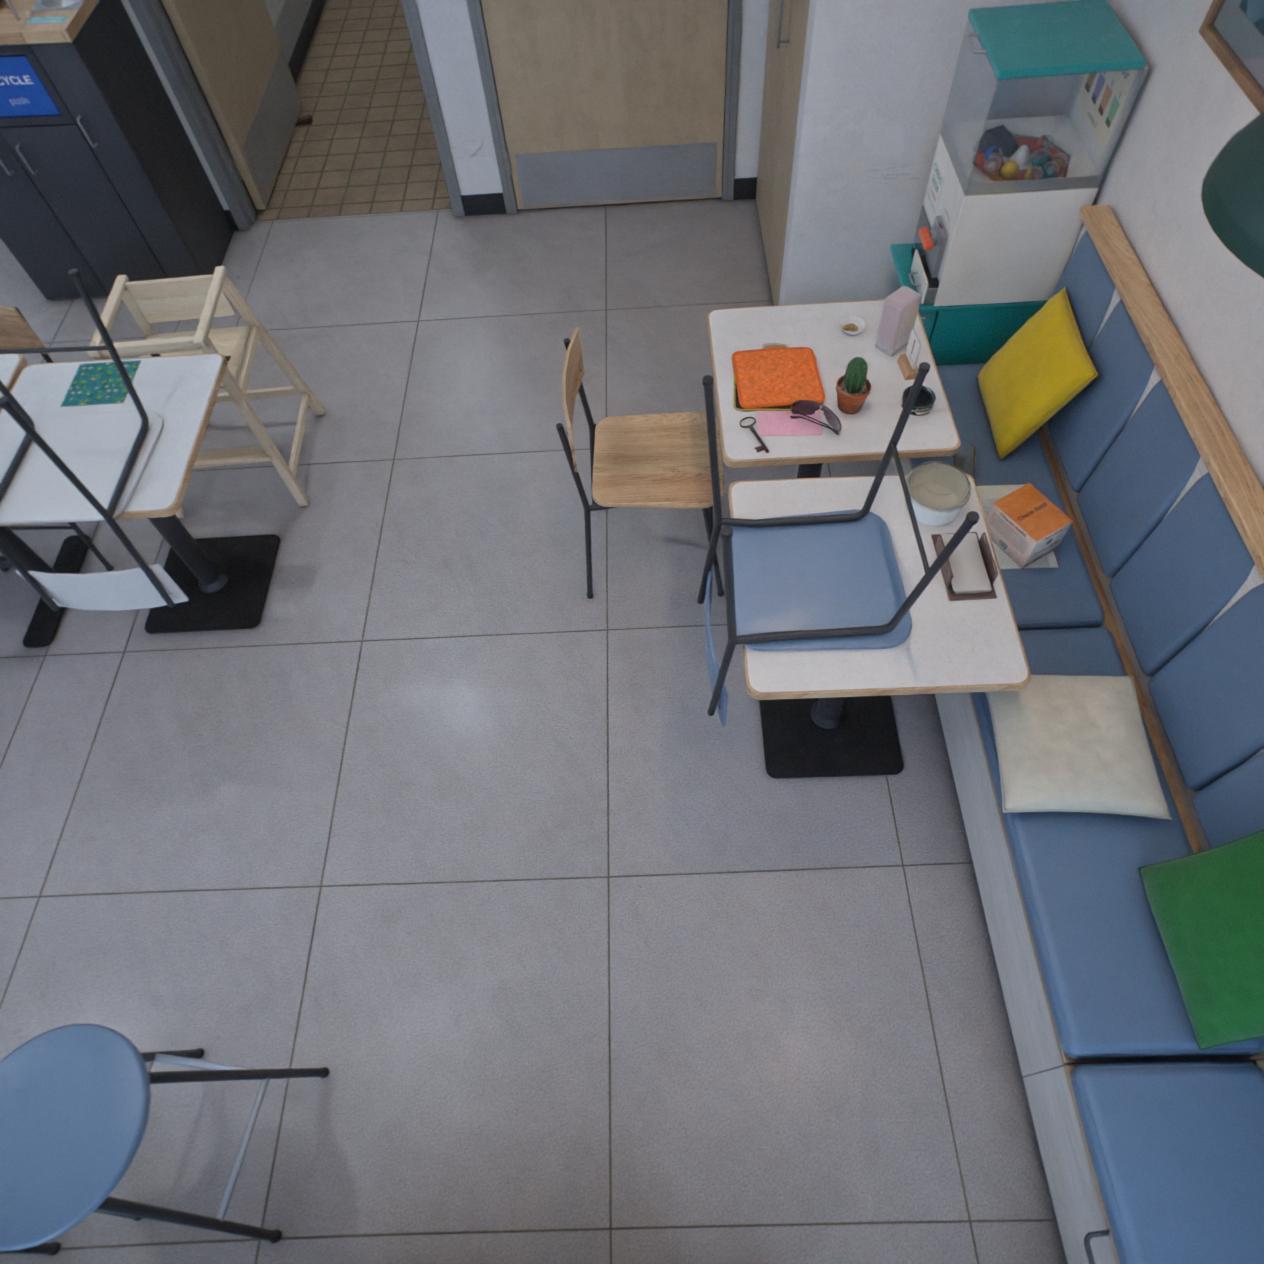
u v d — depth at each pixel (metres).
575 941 2.340
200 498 3.270
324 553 3.098
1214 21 1.909
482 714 2.722
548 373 3.542
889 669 1.896
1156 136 2.157
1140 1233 1.573
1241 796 1.813
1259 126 0.541
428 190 4.303
